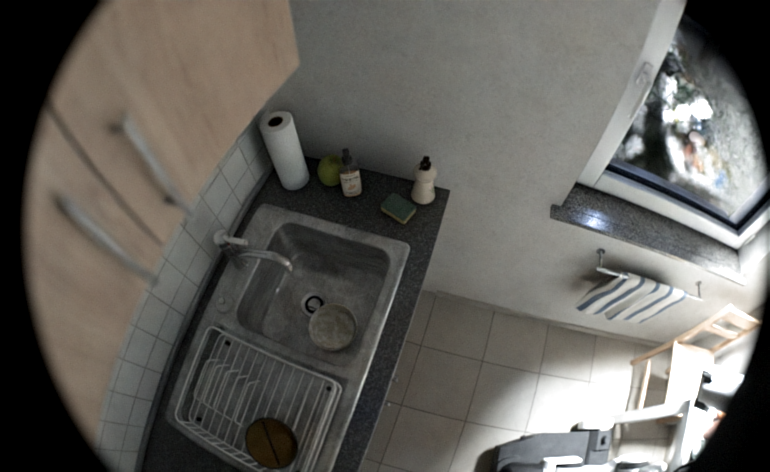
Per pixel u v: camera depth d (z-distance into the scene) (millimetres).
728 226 821
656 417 1005
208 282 912
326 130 1023
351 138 1022
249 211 1046
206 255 903
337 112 942
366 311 1056
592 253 1104
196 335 827
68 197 173
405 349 1693
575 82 619
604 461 1138
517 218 1093
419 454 1406
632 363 1541
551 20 521
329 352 987
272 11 417
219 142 422
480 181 1006
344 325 1023
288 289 1091
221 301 859
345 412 744
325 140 1065
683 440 750
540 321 1735
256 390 768
